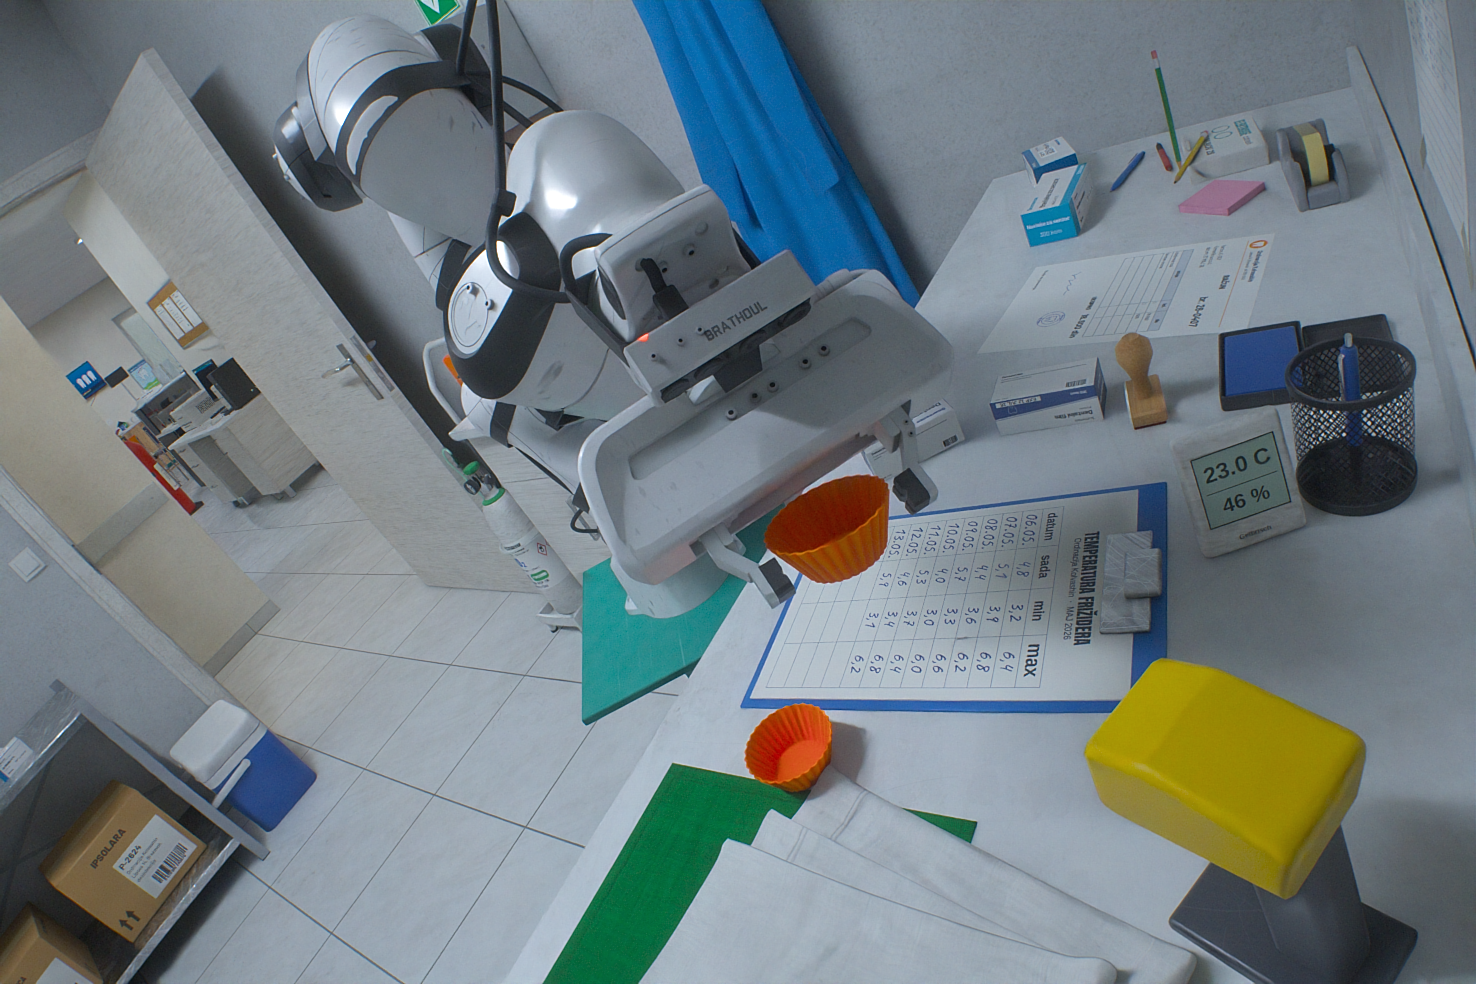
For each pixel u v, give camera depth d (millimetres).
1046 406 754
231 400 5606
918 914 441
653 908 544
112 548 3488
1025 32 1246
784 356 408
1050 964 391
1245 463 530
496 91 437
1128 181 1150
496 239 439
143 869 2182
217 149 2043
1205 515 544
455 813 2164
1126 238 1009
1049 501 681
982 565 658
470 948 1759
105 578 2477
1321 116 1038
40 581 2316
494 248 436
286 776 2543
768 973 460
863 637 655
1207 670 324
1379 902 348
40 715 2210
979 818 490
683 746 658
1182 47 1157
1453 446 527
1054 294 978
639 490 390
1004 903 436
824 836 514
